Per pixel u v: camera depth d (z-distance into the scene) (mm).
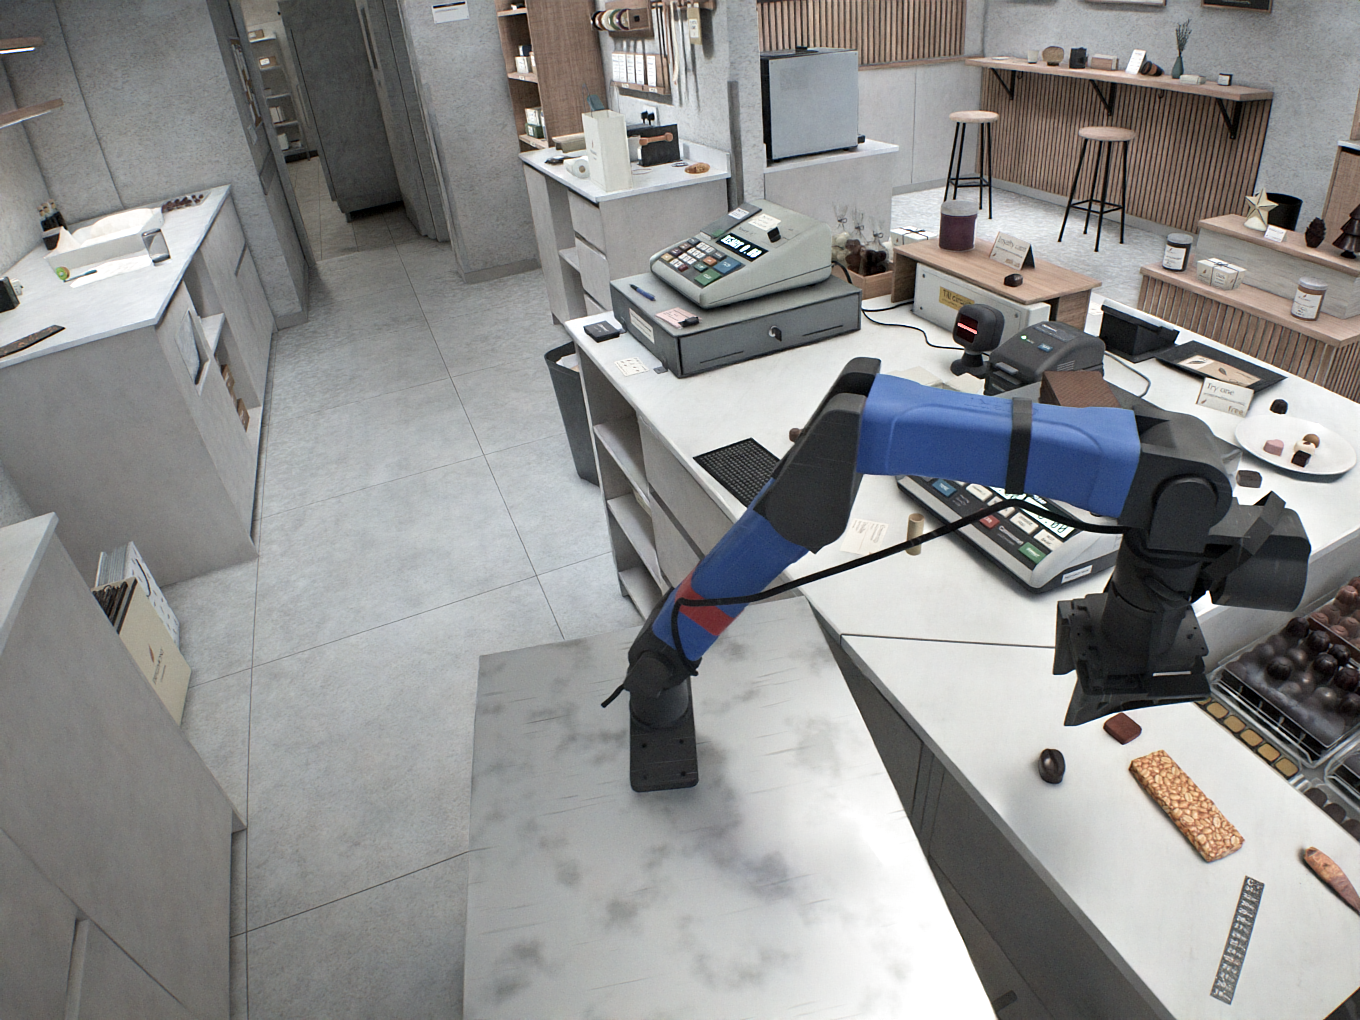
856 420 524
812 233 1603
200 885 1454
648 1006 610
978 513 554
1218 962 589
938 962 615
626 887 699
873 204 3311
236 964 1527
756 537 635
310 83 6499
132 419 2361
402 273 5575
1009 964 819
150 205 4128
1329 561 1029
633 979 629
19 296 2775
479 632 2331
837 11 5204
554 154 3747
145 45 3807
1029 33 5325
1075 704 618
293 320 4861
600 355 1734
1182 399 1351
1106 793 737
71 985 950
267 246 4592
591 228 3098
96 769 1217
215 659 2328
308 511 2991
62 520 2414
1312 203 3914
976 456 531
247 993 1475
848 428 530
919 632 944
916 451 543
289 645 2356
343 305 5101
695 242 1765
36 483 2324
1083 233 4992
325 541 2808
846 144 3152
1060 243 4857
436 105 4578
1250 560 502
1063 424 509
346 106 6711
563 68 3919
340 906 1633
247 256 4399
